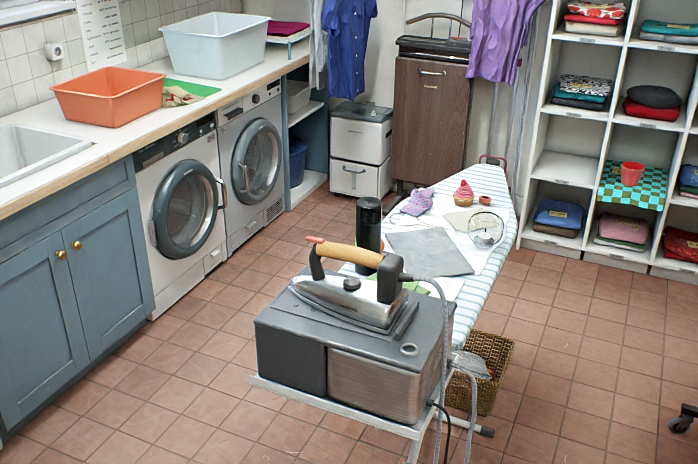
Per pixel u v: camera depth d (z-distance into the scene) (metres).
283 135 3.742
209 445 2.391
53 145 2.553
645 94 3.107
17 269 2.193
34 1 2.873
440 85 3.603
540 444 2.413
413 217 1.999
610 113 3.105
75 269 2.433
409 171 3.913
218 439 2.416
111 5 3.140
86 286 2.504
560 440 2.430
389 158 4.015
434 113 3.688
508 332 2.983
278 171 3.678
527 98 3.595
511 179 3.892
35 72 2.831
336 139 3.937
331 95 3.414
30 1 2.855
